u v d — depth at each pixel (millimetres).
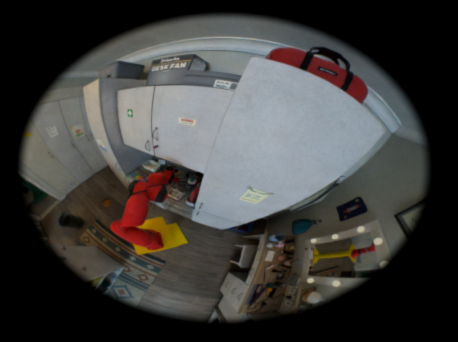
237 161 375
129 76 322
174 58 251
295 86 150
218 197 602
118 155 731
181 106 391
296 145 269
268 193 455
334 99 131
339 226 507
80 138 831
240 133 296
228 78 309
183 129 485
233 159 373
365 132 141
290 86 155
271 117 235
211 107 371
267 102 208
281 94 180
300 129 232
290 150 287
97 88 200
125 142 707
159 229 616
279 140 276
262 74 150
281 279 380
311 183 347
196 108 387
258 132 278
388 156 274
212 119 413
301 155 285
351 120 146
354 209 471
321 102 155
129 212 313
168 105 396
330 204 782
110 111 418
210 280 622
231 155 363
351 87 109
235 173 420
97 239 558
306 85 136
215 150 365
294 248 713
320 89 129
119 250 614
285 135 259
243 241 1341
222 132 308
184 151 593
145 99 381
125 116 495
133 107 431
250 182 435
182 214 1460
